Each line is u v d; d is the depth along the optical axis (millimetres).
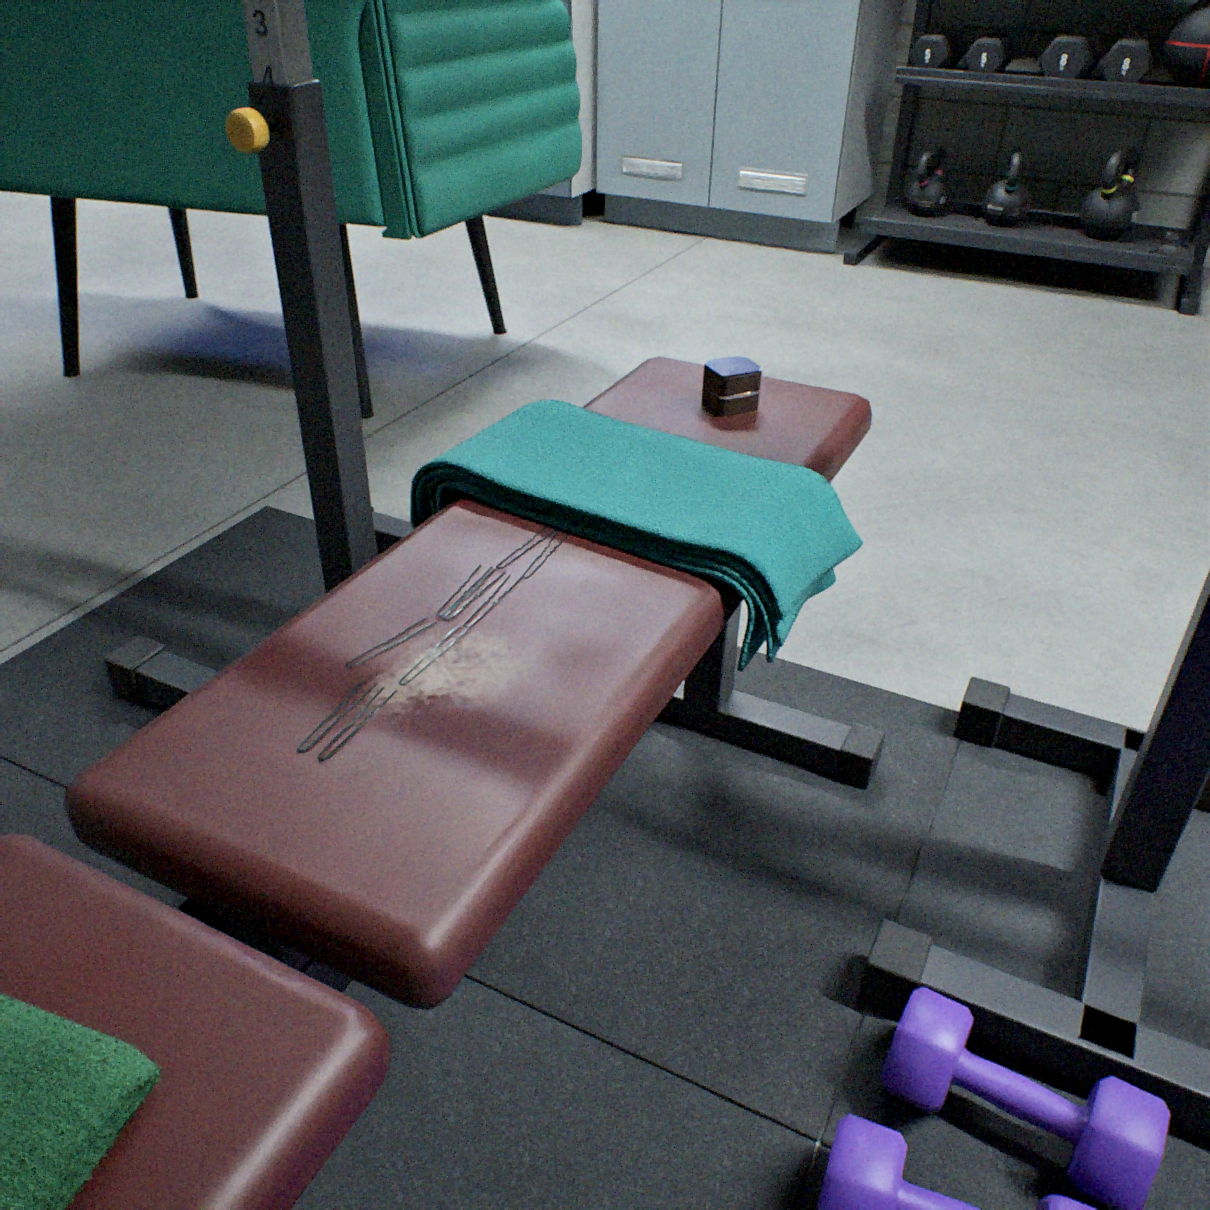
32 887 543
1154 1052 914
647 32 3137
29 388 2265
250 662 706
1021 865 1164
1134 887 1069
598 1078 945
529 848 587
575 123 2239
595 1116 915
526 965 1044
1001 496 1914
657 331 2633
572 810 624
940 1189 867
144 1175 421
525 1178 869
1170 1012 1011
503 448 933
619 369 2412
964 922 1097
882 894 1127
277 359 2431
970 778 1280
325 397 1258
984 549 1753
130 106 1840
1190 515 1864
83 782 612
